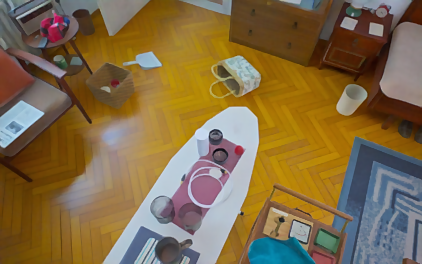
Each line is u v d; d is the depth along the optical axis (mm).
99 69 2315
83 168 2050
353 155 2148
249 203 1931
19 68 1861
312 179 2039
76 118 2296
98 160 2089
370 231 1834
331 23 2663
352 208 1918
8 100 1835
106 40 2837
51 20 2026
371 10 2335
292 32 2450
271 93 2488
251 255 1191
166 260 939
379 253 1761
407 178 2050
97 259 1715
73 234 1793
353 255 1751
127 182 1997
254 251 1198
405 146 2210
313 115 2364
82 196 1933
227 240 1793
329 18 2635
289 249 1204
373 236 1817
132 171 2045
